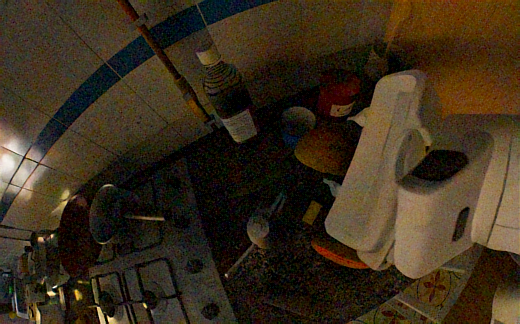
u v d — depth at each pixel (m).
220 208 0.440
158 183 0.506
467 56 0.184
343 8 0.296
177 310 0.355
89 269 0.453
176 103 0.396
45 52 0.148
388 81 0.153
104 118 0.328
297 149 0.245
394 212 0.115
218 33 0.287
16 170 0.260
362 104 0.326
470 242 0.057
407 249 0.065
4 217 0.332
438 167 0.059
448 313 0.200
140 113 0.371
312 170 0.423
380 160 0.145
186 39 0.273
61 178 0.390
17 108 0.172
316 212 0.364
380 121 0.155
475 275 0.200
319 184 0.407
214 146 0.513
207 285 0.369
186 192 0.472
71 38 0.162
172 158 0.535
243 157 0.478
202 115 0.390
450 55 0.224
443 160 0.061
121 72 0.266
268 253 0.376
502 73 0.123
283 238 0.344
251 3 0.251
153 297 0.356
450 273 0.750
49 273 0.351
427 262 0.060
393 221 0.117
